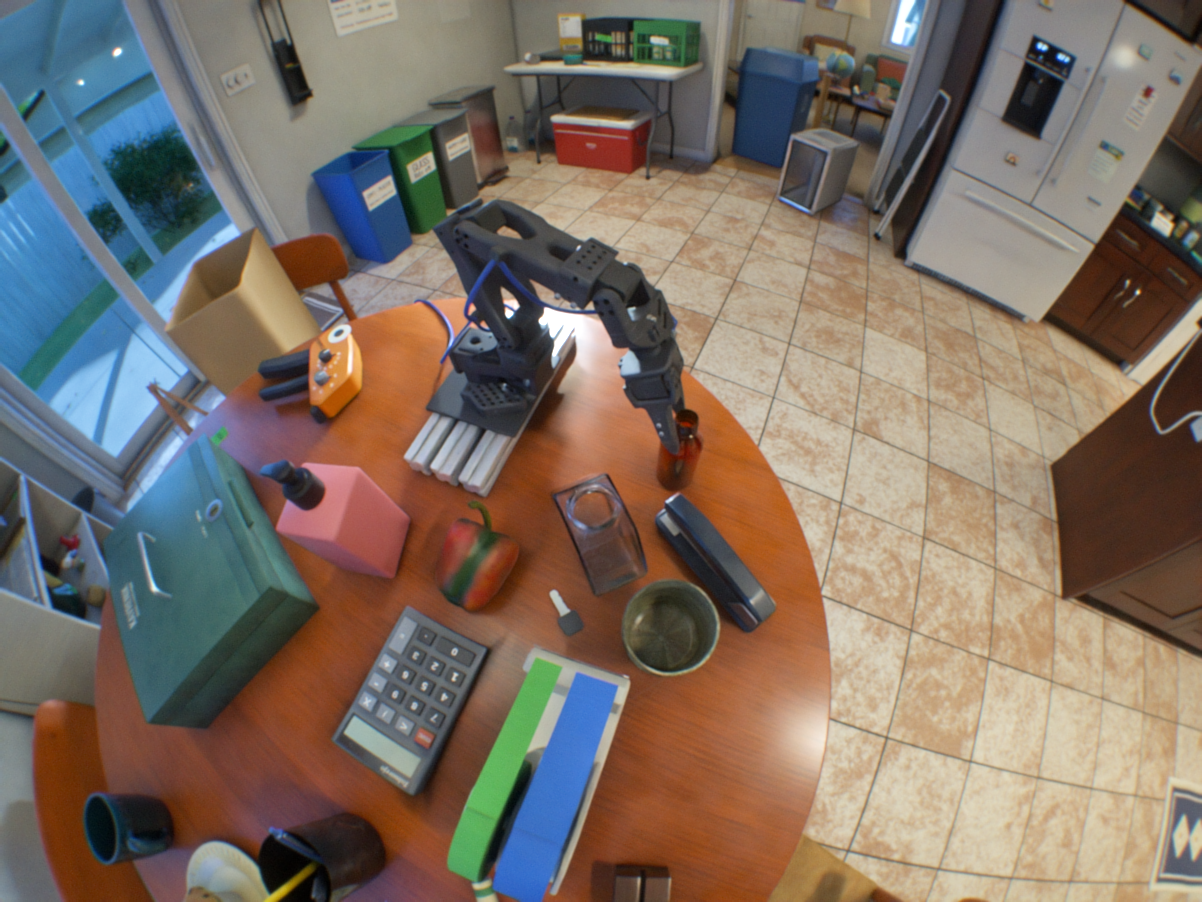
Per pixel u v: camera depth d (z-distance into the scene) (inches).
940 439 54.70
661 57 82.95
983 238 62.19
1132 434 33.54
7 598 13.48
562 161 106.43
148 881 7.69
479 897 9.94
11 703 12.38
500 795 9.27
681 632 15.01
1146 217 41.14
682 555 17.33
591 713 11.43
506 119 111.00
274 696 14.06
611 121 91.03
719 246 81.15
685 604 15.01
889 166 83.58
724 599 16.22
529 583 17.11
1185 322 43.55
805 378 61.28
